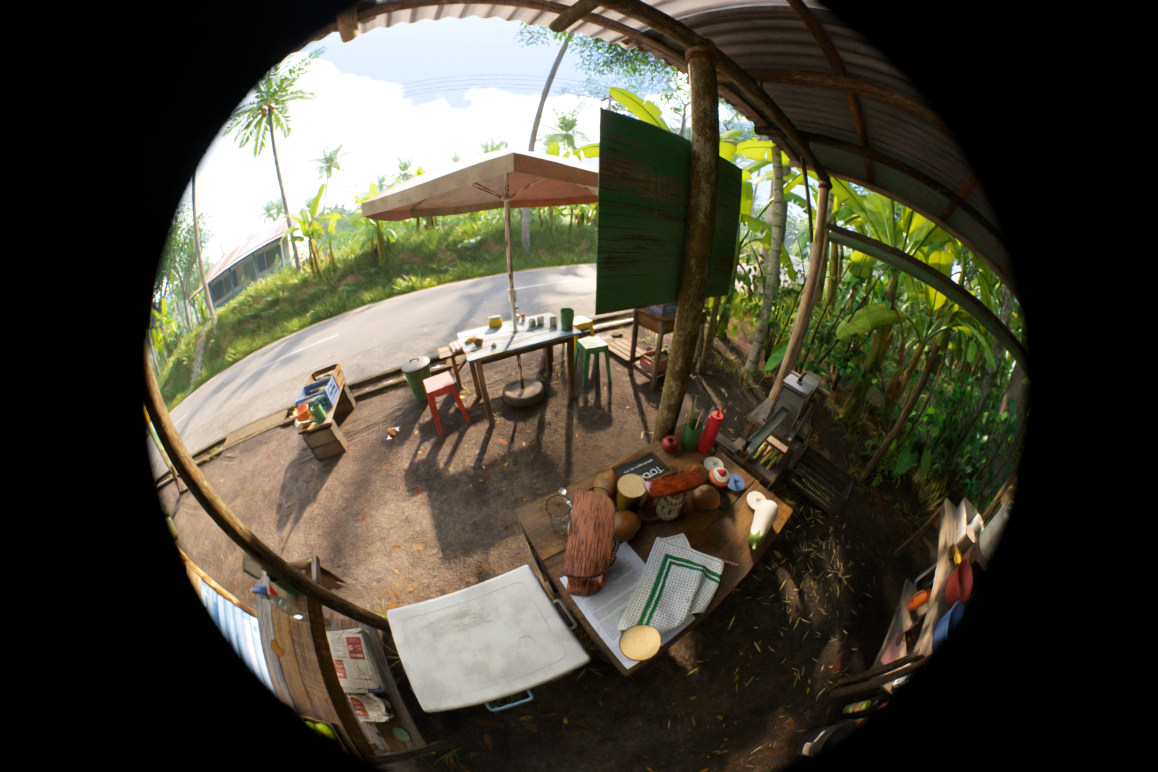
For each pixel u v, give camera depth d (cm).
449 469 189.9
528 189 225.3
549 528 69.8
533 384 274.3
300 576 36.4
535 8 19.9
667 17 18.6
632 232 57.9
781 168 178.1
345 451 188.4
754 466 95.9
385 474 176.1
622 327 440.8
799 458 175.4
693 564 57.3
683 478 66.2
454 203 212.3
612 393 282.3
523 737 41.1
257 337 441.0
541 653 50.2
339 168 1715.5
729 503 74.3
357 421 225.7
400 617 50.4
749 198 254.1
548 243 1095.1
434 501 163.3
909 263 73.2
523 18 25.6
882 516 118.2
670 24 20.8
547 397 274.7
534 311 486.6
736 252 326.2
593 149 293.4
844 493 140.2
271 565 26.0
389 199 98.0
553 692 68.1
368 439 206.3
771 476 90.4
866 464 168.8
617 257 59.2
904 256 75.2
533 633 55.7
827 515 139.6
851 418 209.2
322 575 58.1
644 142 46.3
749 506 72.6
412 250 844.3
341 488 153.9
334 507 137.2
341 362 325.9
